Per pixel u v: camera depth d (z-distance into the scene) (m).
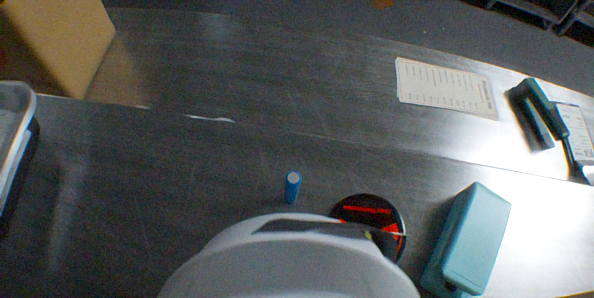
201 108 0.532
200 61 0.575
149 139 0.265
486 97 0.582
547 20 2.114
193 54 0.581
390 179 0.264
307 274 0.055
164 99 0.535
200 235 0.234
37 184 0.239
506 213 0.220
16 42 0.361
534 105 0.557
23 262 0.210
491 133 0.550
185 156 0.261
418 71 0.595
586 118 0.593
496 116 0.565
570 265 0.237
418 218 0.250
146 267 0.221
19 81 0.455
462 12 2.001
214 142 0.268
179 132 0.270
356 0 1.945
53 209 0.232
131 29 0.605
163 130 0.270
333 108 0.547
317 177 0.260
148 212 0.239
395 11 1.929
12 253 0.211
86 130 0.265
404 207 0.254
